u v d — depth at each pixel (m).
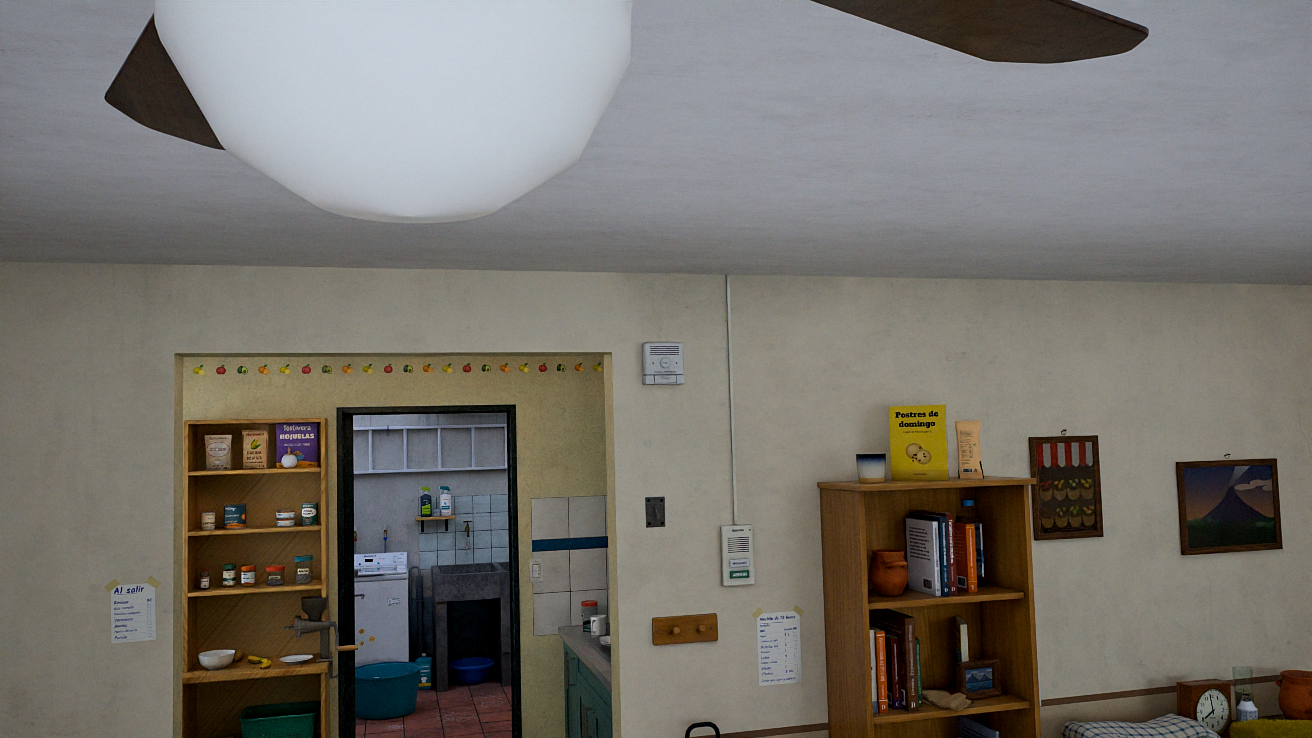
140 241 2.384
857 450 3.155
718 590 3.008
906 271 3.119
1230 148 1.841
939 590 2.965
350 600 5.161
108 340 2.629
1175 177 2.042
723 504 3.030
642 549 2.957
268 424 4.959
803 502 3.097
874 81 1.444
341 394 5.068
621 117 1.573
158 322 2.663
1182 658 3.410
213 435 4.805
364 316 2.800
